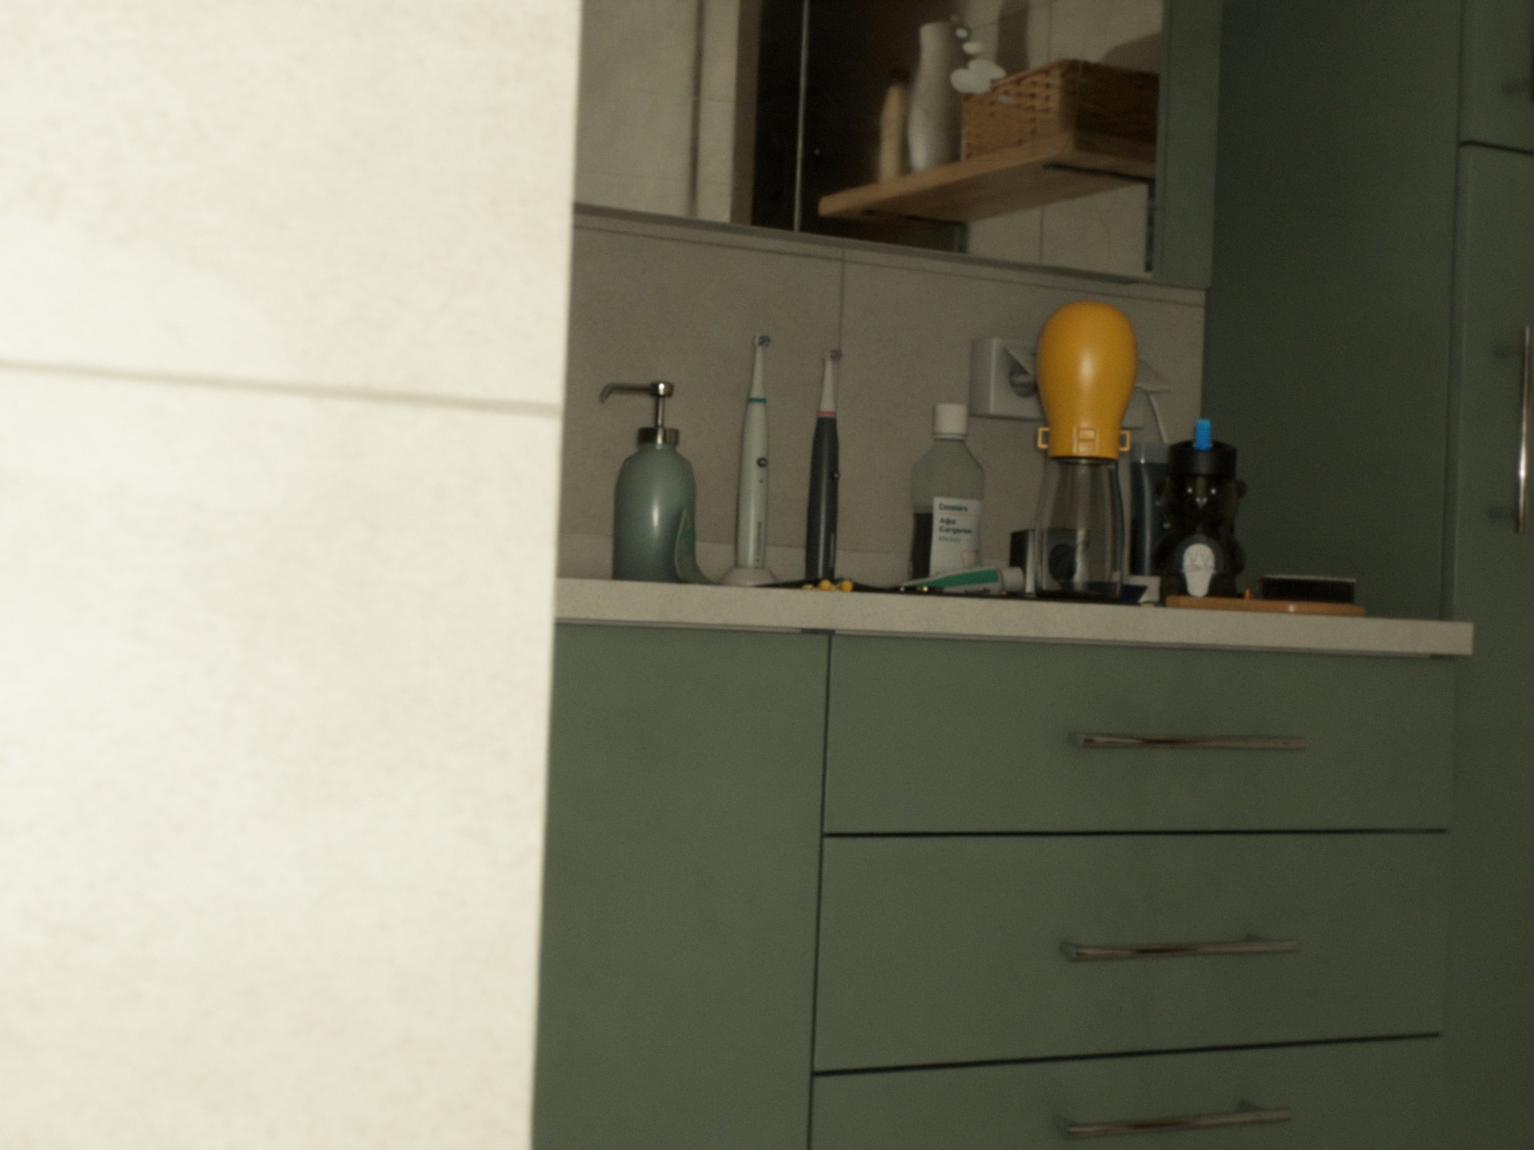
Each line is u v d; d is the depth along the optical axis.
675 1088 1.832
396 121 0.806
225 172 0.777
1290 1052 2.126
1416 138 2.390
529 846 0.830
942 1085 1.949
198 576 0.774
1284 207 2.561
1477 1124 2.331
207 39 0.774
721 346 2.380
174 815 0.770
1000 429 2.541
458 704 0.817
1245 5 2.635
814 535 2.308
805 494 2.427
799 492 2.424
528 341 0.829
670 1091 1.830
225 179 0.777
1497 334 2.343
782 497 2.414
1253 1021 2.106
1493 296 2.340
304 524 0.791
